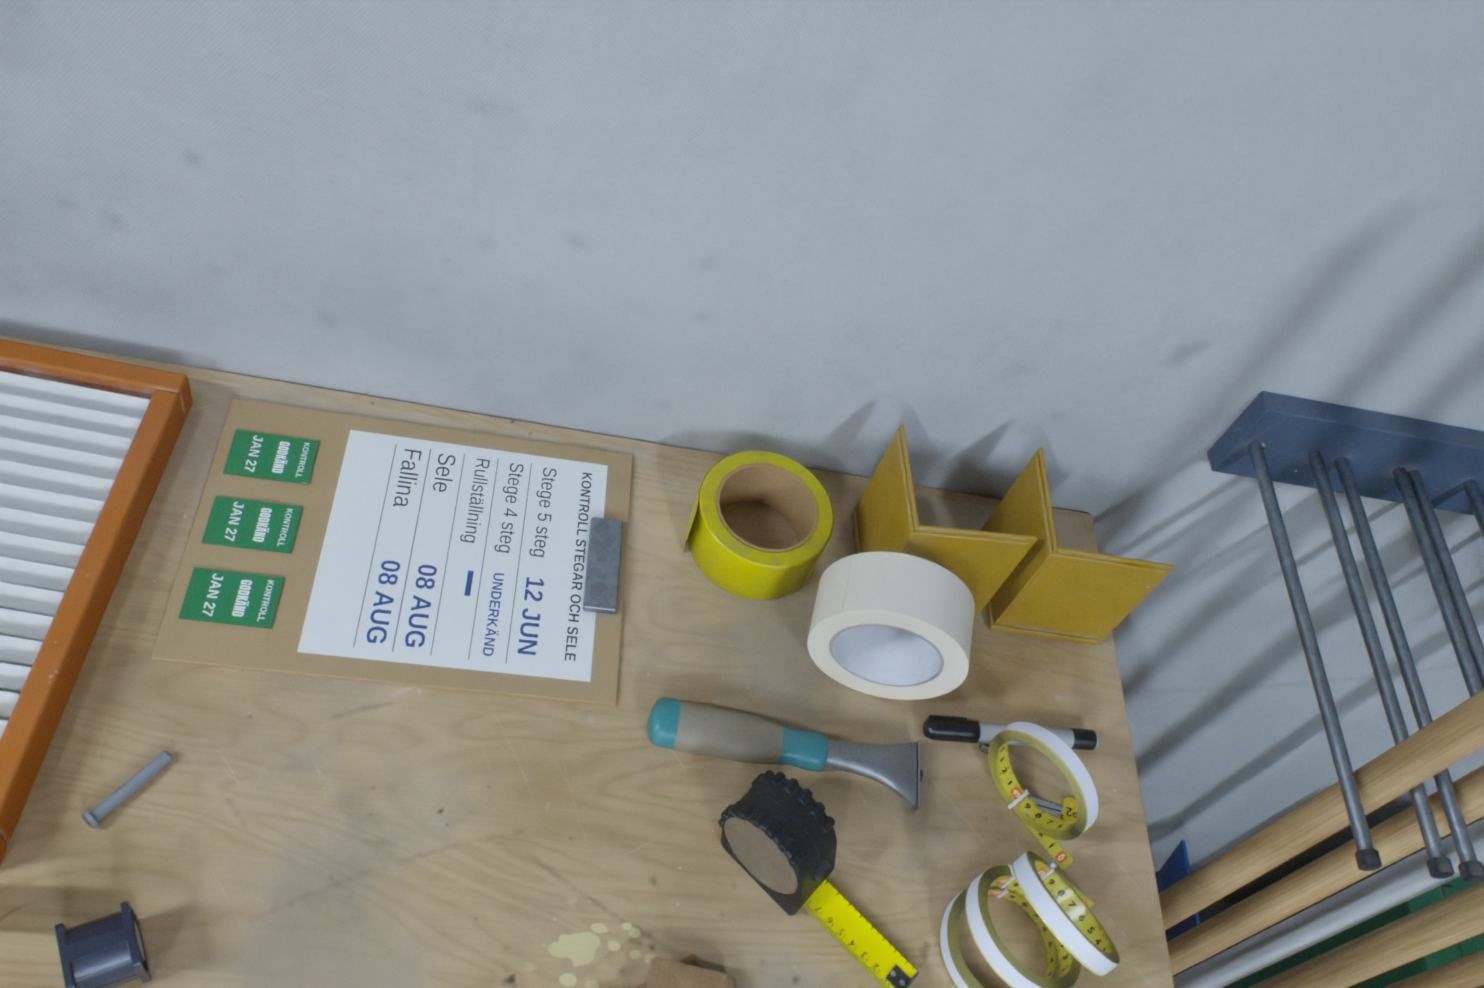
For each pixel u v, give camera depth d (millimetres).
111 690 792
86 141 780
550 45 712
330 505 900
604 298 876
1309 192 780
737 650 910
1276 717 1375
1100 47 702
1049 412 961
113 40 720
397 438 946
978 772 896
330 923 741
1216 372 918
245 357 942
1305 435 943
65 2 701
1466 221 794
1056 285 851
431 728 824
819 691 905
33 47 725
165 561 851
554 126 758
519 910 769
